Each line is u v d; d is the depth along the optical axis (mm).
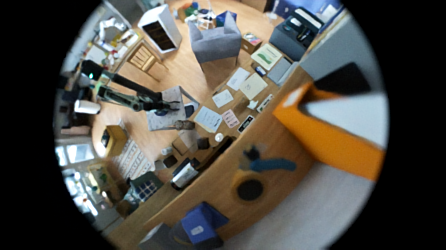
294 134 249
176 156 748
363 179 84
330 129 117
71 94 1112
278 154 262
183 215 260
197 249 150
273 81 736
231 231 246
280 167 218
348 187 107
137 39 1046
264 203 251
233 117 747
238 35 960
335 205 107
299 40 592
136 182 1093
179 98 871
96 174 1290
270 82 752
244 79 764
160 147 1636
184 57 1750
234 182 214
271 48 773
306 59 238
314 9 990
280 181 254
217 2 1889
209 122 752
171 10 1970
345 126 93
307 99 209
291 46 661
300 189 228
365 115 54
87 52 1261
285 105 215
